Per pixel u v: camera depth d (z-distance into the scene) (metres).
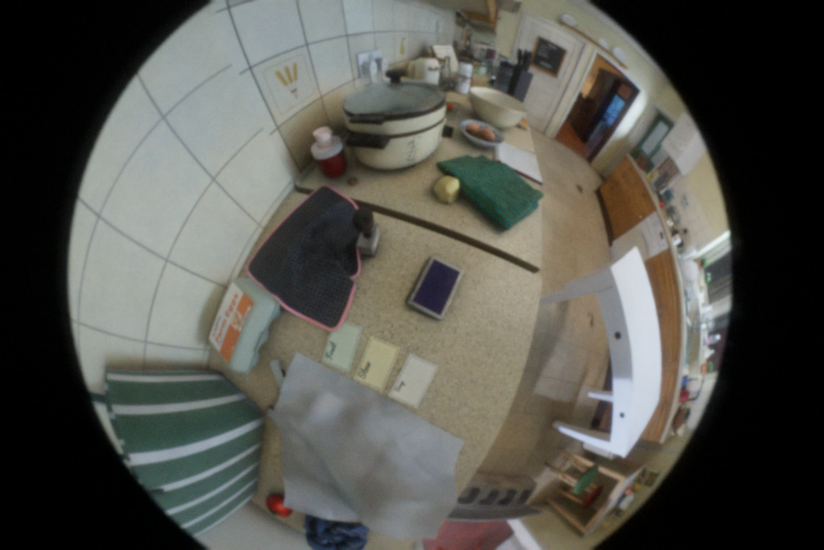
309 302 0.295
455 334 0.280
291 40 0.120
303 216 0.353
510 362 0.261
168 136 0.066
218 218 0.227
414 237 0.333
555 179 1.639
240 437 0.151
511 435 0.881
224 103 0.121
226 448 0.114
